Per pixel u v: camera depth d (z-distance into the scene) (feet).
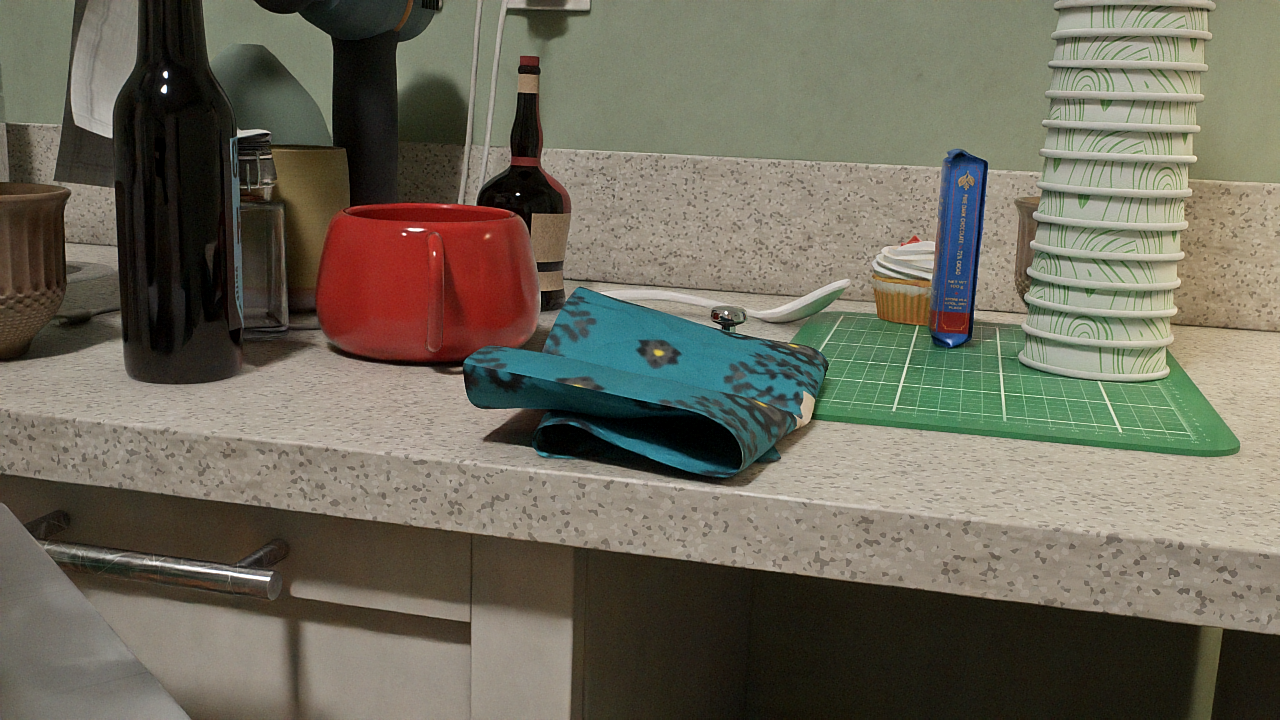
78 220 3.564
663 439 1.654
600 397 1.595
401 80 3.294
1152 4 2.074
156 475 1.747
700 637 2.630
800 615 3.298
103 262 3.243
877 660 3.269
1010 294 2.969
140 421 1.755
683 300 2.756
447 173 3.262
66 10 3.500
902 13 2.954
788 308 2.648
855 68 3.004
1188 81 2.127
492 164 3.227
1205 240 2.841
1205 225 2.835
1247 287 2.837
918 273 2.663
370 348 2.155
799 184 3.043
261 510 1.800
